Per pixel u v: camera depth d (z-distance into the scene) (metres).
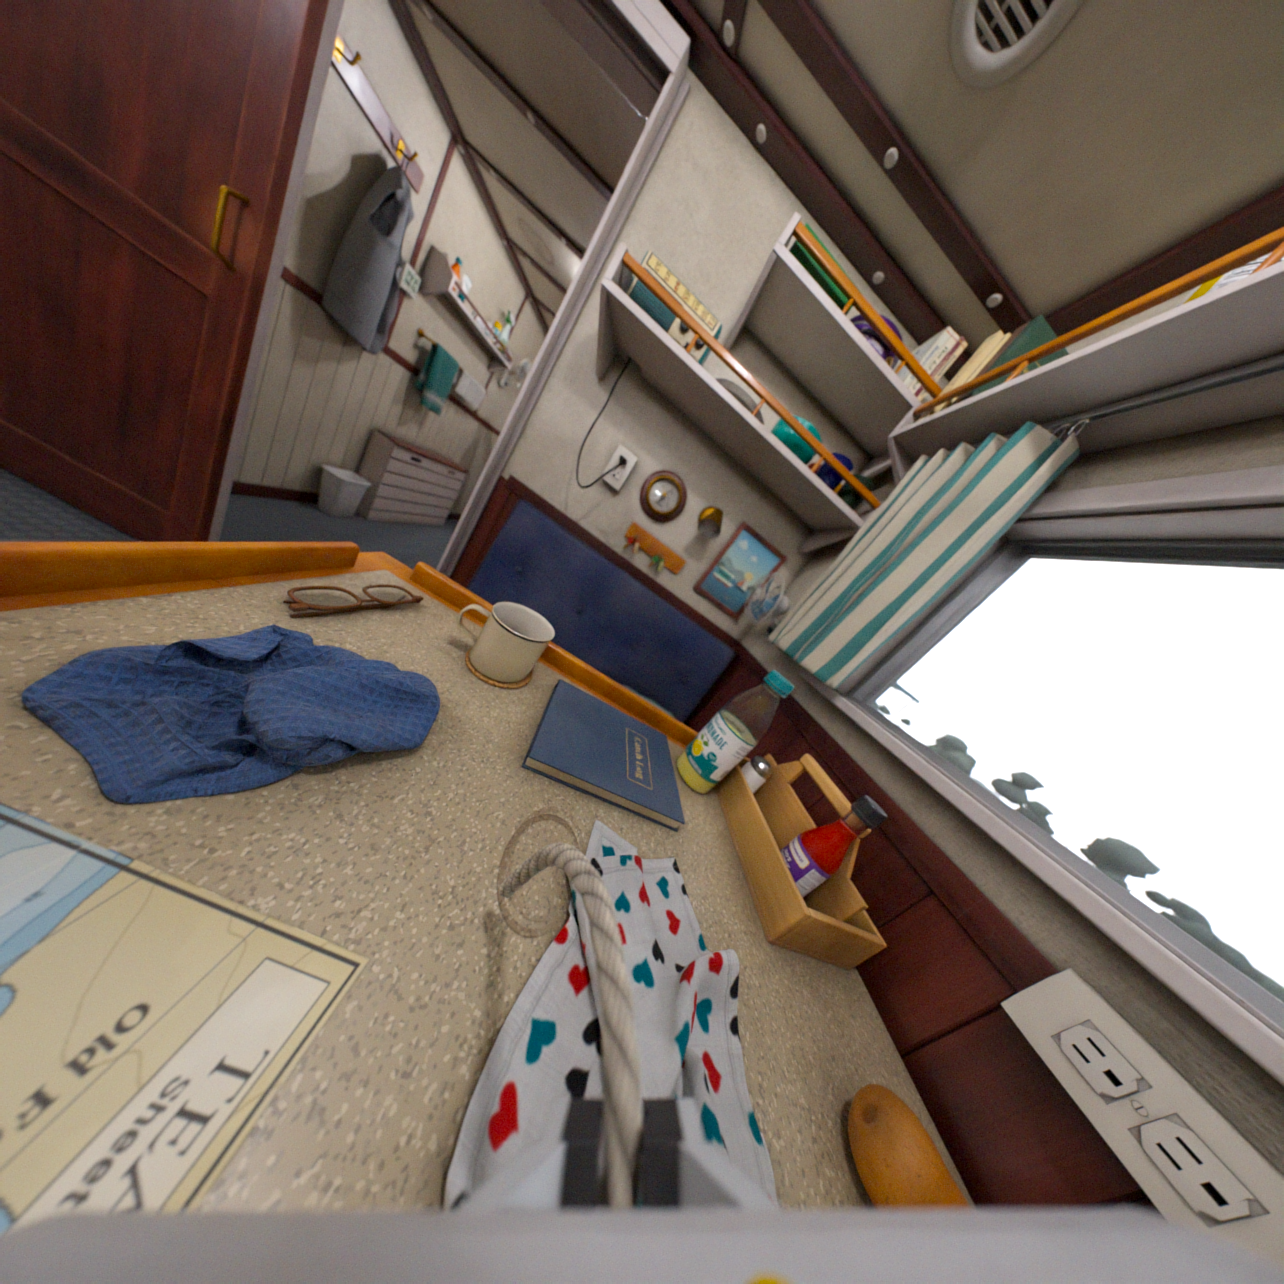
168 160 0.672
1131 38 0.397
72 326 0.764
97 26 0.610
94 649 0.180
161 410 0.825
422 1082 0.133
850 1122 0.210
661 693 1.040
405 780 0.225
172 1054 0.108
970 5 0.435
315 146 1.011
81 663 0.167
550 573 0.922
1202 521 0.345
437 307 1.654
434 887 0.187
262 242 0.717
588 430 0.890
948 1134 0.263
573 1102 0.074
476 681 0.355
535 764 0.300
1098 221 0.521
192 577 0.247
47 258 0.722
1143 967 0.235
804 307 0.667
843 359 0.712
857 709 0.525
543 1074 0.154
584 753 0.343
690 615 1.079
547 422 0.882
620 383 0.853
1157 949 0.217
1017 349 0.551
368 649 0.299
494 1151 0.128
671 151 0.706
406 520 2.193
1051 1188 0.219
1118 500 0.400
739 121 0.684
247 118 0.648
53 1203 0.085
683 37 0.615
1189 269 0.492
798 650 0.677
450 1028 0.149
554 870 0.238
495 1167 0.125
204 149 0.667
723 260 0.771
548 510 0.956
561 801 0.293
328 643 0.277
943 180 0.588
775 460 0.766
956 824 0.367
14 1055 0.095
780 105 0.641
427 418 2.012
